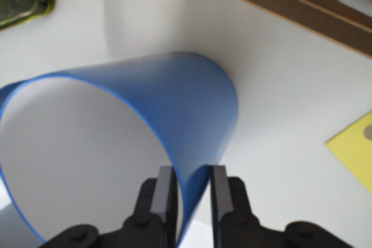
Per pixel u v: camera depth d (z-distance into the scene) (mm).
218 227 115
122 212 185
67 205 177
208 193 258
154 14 223
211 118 160
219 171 142
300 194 237
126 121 224
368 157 213
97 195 189
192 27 219
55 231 166
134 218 109
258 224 107
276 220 250
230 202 120
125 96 119
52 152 178
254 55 214
